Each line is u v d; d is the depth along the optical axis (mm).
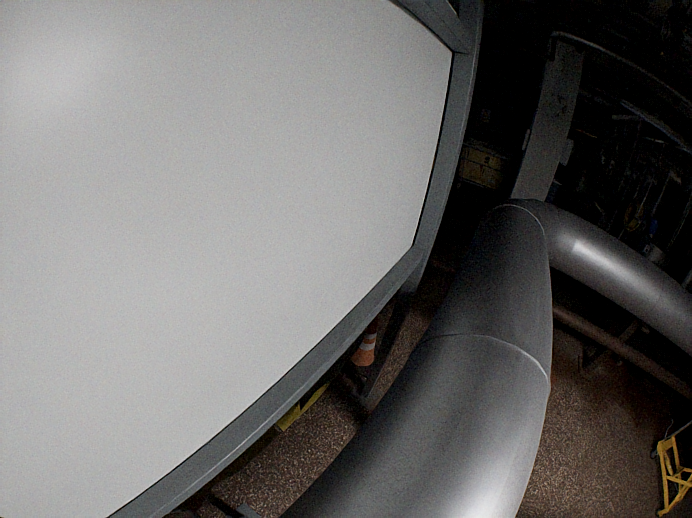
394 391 479
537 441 298
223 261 201
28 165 57
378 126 302
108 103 81
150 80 93
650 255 1513
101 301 121
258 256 235
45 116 55
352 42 193
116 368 141
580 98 3707
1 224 52
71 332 104
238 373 286
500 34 1616
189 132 130
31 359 77
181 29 88
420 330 1870
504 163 3635
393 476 273
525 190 2715
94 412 126
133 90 89
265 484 956
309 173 241
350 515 230
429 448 297
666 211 2751
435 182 595
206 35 101
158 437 200
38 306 81
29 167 58
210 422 275
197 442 266
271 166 199
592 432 953
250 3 106
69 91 60
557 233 1102
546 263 735
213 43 108
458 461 264
